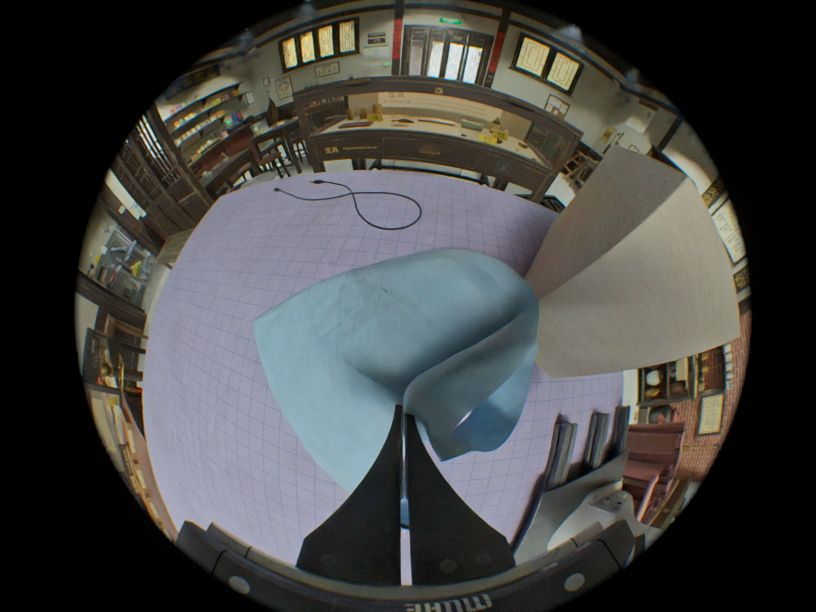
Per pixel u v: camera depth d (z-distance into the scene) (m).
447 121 0.649
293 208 0.318
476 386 0.106
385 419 0.125
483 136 0.525
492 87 1.282
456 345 0.130
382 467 0.056
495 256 0.297
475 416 0.170
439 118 0.711
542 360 0.218
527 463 0.182
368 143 0.581
